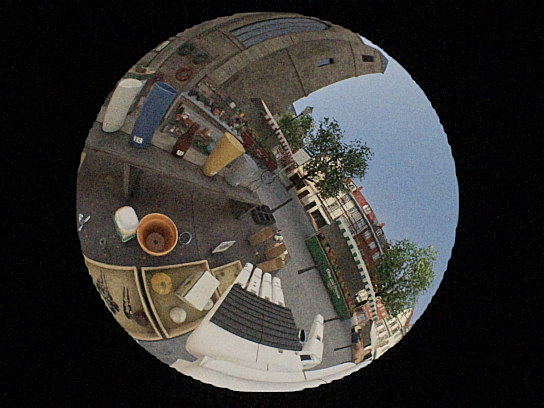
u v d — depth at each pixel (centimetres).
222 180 49.6
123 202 18.1
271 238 109.5
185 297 14.9
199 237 45.8
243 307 6.1
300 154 355.3
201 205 57.7
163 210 35.1
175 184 46.9
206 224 54.0
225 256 52.5
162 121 115.0
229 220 72.6
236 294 7.3
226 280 40.7
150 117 11.8
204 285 21.1
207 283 22.2
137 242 19.1
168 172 24.3
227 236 62.7
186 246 37.3
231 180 52.2
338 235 656.7
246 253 67.5
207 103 136.3
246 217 93.2
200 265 36.0
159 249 25.5
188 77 70.3
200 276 22.8
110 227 10.2
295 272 264.5
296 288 217.0
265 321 5.3
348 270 551.0
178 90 82.8
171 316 12.0
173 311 13.7
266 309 6.8
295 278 243.9
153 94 7.5
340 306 339.2
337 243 647.1
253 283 12.0
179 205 44.2
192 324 14.9
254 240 76.4
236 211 81.6
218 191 43.0
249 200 62.9
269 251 82.7
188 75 66.4
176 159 29.1
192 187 57.6
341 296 360.7
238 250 63.3
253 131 571.2
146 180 31.0
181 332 9.3
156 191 34.8
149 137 16.4
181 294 16.6
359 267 311.9
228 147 33.1
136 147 14.5
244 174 50.8
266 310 6.7
